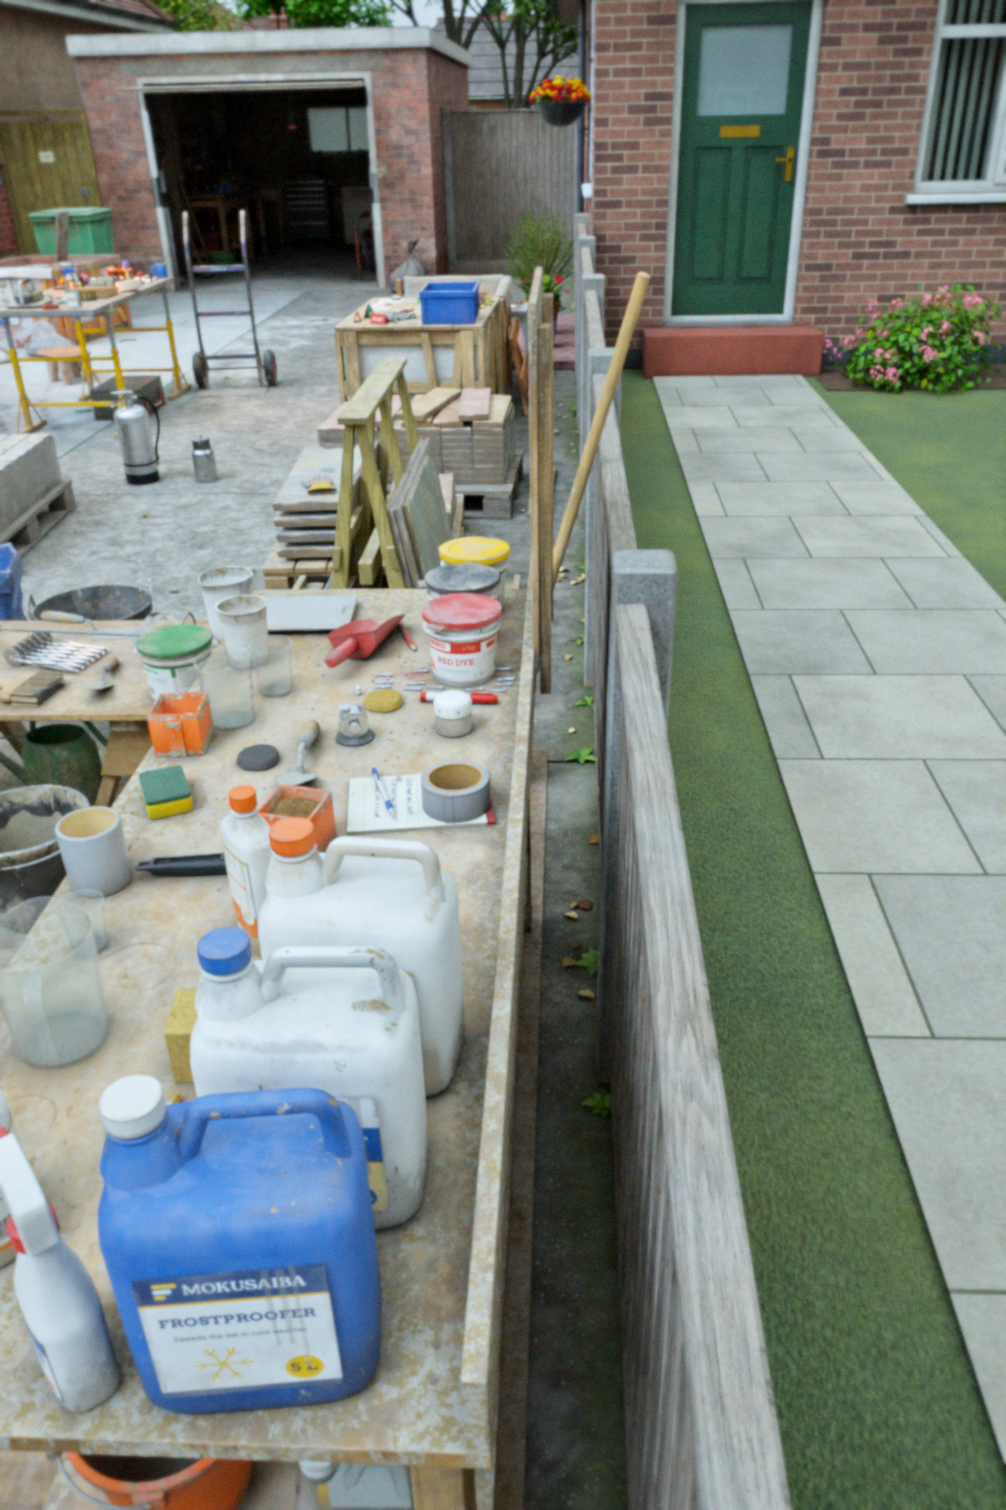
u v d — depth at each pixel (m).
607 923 2.123
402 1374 0.908
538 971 2.624
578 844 3.088
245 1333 0.828
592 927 2.771
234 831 1.310
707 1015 0.974
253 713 1.931
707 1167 0.834
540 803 3.266
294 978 0.988
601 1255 1.974
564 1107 2.270
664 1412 1.026
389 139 12.536
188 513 5.790
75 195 12.959
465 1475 0.950
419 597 2.384
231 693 2.001
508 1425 1.715
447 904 1.101
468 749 1.806
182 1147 0.809
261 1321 0.823
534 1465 1.669
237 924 1.410
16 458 5.299
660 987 1.007
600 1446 1.691
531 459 1.768
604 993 2.207
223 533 5.496
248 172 18.005
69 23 14.557
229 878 1.369
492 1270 0.888
